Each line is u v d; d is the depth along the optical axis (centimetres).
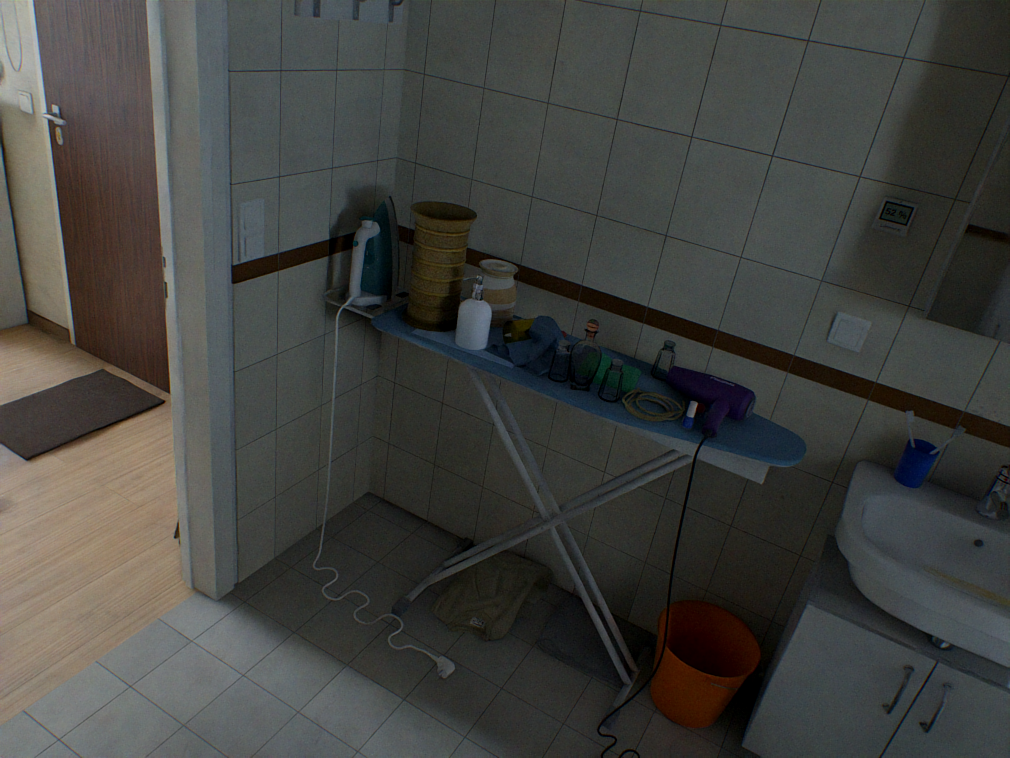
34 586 225.7
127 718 192.9
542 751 202.9
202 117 165.4
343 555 257.7
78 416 304.0
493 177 217.7
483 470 258.6
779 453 174.4
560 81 198.4
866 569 158.8
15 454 278.1
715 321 200.6
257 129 180.7
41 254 344.5
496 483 257.7
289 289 210.8
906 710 176.6
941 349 176.4
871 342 183.4
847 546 163.1
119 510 260.3
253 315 202.1
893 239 173.3
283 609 232.7
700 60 180.0
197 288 184.8
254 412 216.5
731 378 203.9
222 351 196.0
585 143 200.9
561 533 251.5
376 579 250.1
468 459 260.1
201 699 201.0
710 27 176.5
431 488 273.7
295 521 254.7
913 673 172.5
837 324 184.9
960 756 173.9
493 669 224.6
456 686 217.2
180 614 224.9
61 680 199.5
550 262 218.3
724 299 197.3
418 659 223.7
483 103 211.2
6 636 208.8
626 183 199.3
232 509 224.7
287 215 199.8
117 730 189.6
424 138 224.4
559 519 211.2
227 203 181.8
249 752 189.9
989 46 152.6
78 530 248.9
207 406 199.4
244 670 211.1
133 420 308.5
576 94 197.5
